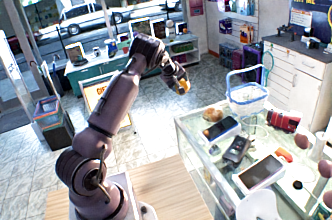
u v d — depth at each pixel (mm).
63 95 3880
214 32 4079
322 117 1981
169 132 2510
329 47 1699
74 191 365
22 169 2311
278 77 2264
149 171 790
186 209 634
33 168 2305
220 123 929
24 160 2449
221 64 3926
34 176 2190
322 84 1703
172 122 2665
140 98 3309
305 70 1833
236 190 1170
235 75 3489
